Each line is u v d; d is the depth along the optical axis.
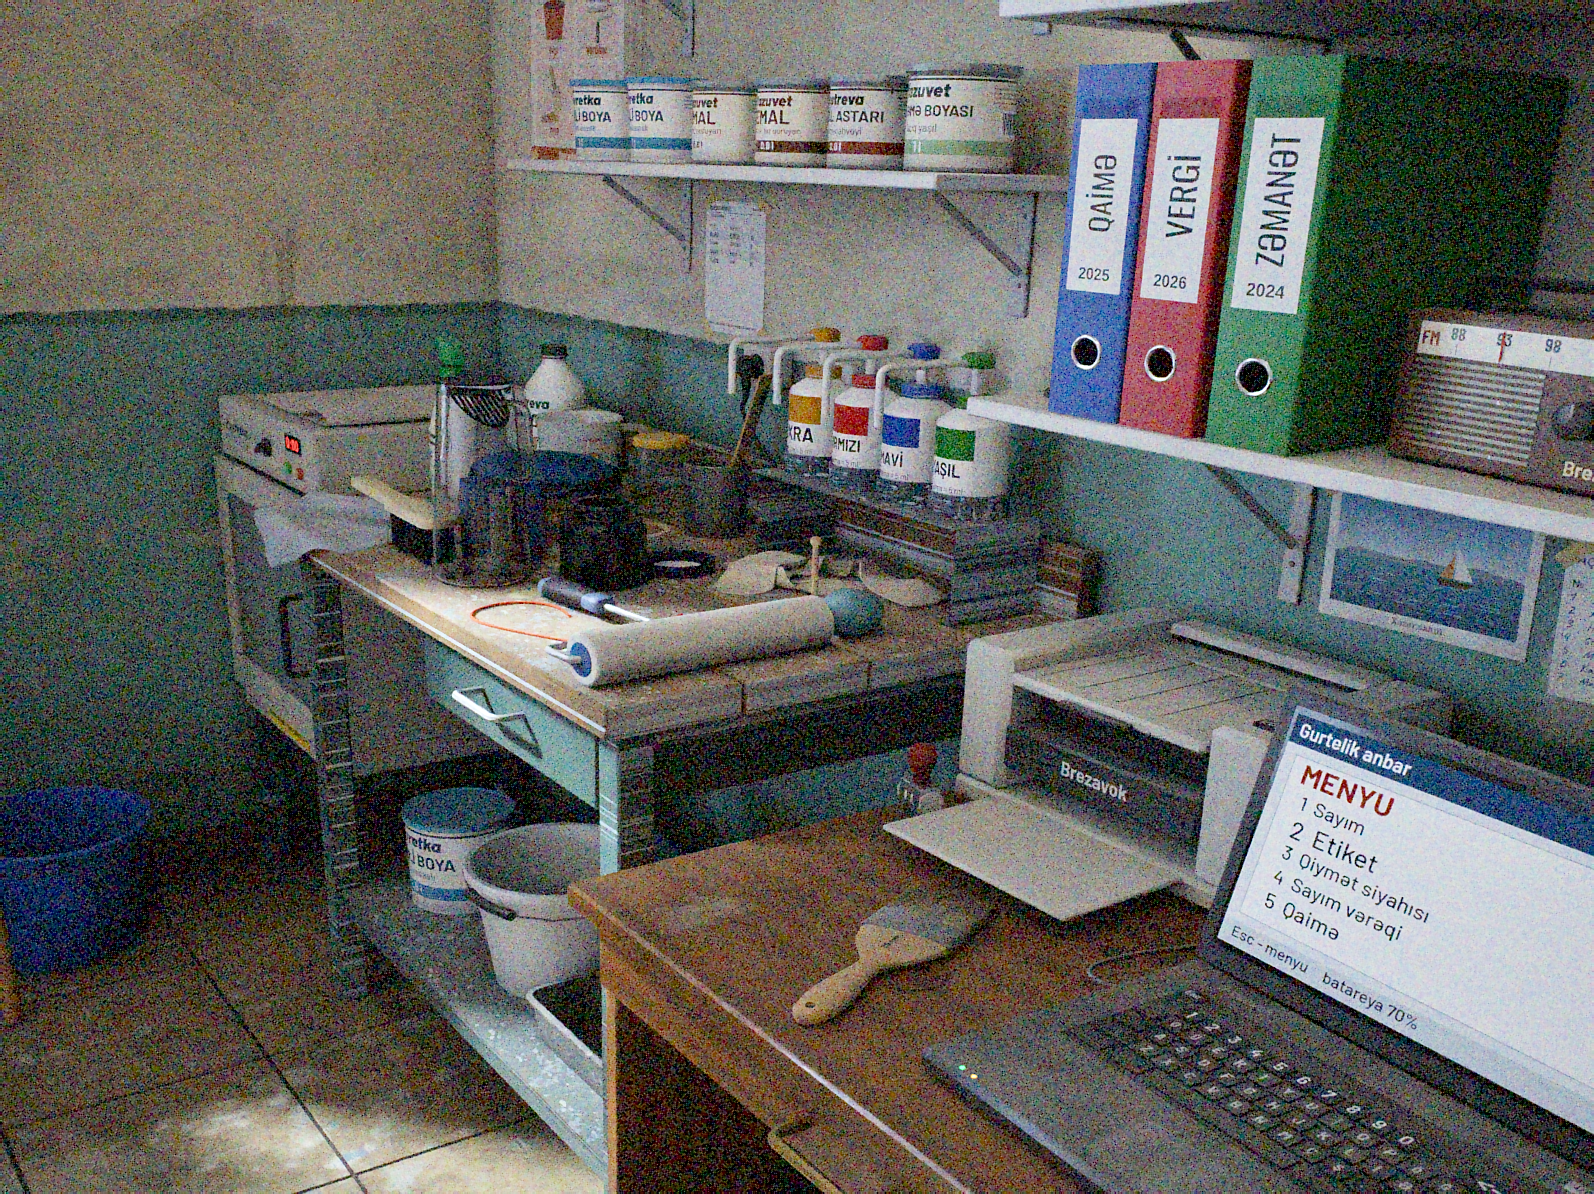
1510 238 1.252
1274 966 1.140
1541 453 1.060
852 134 1.709
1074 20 1.301
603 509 1.785
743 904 1.308
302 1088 2.182
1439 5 1.112
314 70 2.540
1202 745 1.279
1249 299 1.160
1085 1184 0.944
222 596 2.724
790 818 2.361
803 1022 1.118
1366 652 1.490
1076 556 1.719
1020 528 1.717
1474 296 1.126
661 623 1.505
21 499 2.496
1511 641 1.367
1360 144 1.100
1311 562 1.521
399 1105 2.150
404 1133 2.089
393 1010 2.388
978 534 1.685
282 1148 2.050
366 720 2.421
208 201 2.512
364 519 2.123
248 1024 2.338
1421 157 1.148
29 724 2.611
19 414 2.456
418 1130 2.096
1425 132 1.141
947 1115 1.025
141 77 2.404
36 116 2.343
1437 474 1.109
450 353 2.160
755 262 2.173
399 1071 2.230
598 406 2.609
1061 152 1.685
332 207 2.623
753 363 2.127
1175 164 1.193
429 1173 2.009
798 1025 1.127
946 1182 0.965
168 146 2.455
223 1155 2.032
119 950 2.528
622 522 1.797
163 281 2.512
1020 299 1.767
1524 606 1.351
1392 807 1.080
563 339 2.665
